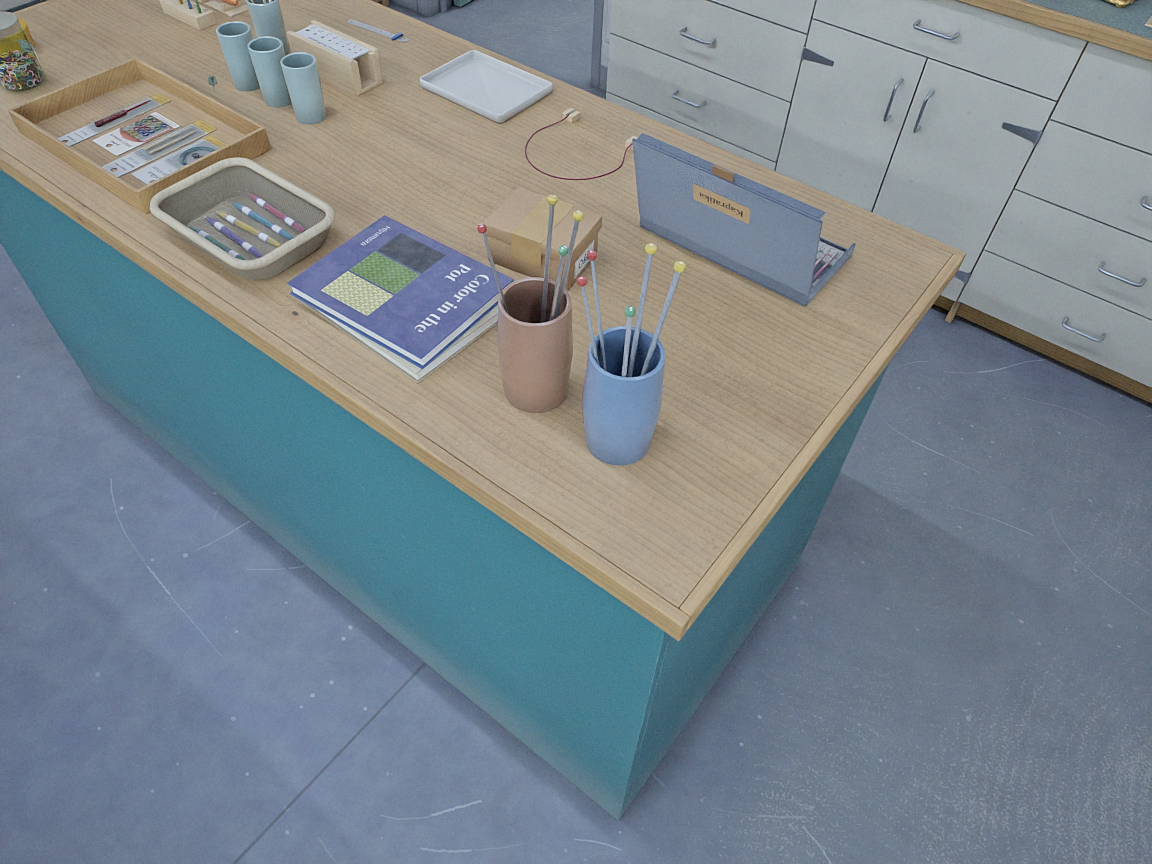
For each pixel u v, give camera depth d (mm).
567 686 1289
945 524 2039
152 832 1541
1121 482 2140
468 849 1540
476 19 3676
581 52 3514
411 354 1053
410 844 1542
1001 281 2304
